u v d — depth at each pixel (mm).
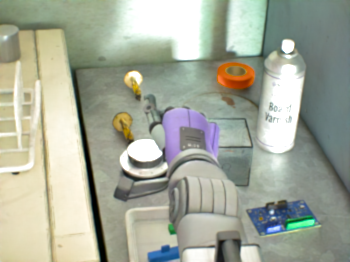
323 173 1123
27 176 913
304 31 1209
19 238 816
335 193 1081
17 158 945
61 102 1066
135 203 1045
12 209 858
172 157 864
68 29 1337
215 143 901
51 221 845
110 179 1091
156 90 1319
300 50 1235
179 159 831
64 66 1159
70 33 1343
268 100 1118
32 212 855
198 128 896
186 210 746
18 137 934
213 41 1416
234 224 710
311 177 1113
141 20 1358
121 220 1013
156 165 1077
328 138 1145
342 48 1064
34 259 789
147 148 1092
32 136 959
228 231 631
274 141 1152
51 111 1044
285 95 1102
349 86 1051
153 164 1073
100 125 1215
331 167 1137
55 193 886
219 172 813
